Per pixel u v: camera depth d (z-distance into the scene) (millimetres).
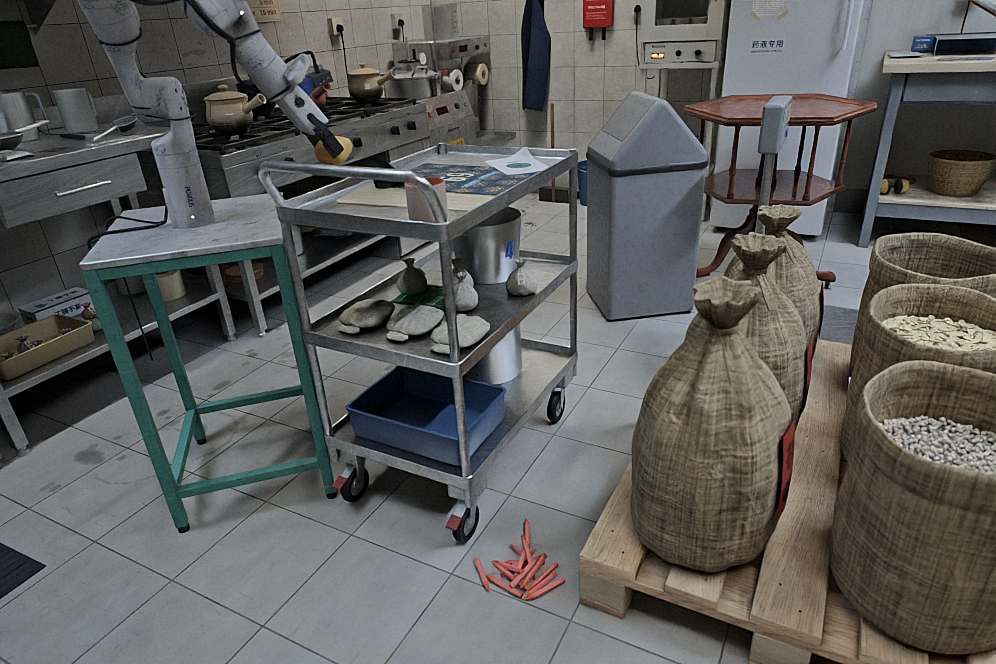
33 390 2424
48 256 2547
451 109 3719
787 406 1244
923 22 3224
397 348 1479
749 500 1198
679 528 1251
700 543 1245
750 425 1165
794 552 1341
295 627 1419
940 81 2819
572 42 4057
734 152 2594
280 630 1414
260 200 1751
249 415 2187
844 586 1208
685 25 3364
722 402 1170
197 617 1459
